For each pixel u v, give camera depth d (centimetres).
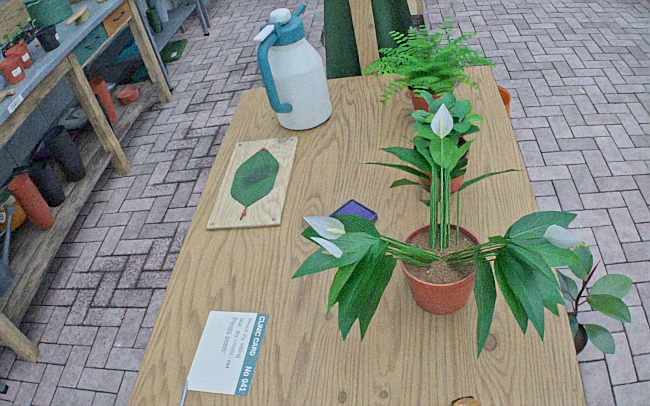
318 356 72.6
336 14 128.5
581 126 242.8
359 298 60.0
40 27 257.4
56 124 305.9
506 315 71.4
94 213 263.3
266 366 72.8
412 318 74.4
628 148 224.2
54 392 181.0
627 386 142.0
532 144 239.0
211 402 69.6
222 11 467.0
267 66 98.5
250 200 99.7
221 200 101.8
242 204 99.4
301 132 115.9
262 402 68.4
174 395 71.4
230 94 331.5
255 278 85.9
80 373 186.3
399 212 91.3
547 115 254.3
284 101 110.7
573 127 243.2
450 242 71.8
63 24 258.6
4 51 243.2
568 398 59.7
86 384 181.8
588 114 249.6
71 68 233.9
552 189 214.1
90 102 249.2
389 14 130.2
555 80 278.1
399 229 88.2
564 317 68.8
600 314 164.3
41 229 230.3
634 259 177.5
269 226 94.8
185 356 76.4
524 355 66.0
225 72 359.7
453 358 68.1
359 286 59.1
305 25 398.0
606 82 269.0
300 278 84.2
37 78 201.6
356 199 95.9
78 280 226.5
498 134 102.7
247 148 113.7
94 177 256.2
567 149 231.8
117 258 233.0
